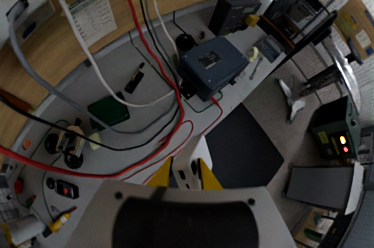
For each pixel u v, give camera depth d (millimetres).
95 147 391
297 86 1709
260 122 1443
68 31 258
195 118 489
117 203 79
